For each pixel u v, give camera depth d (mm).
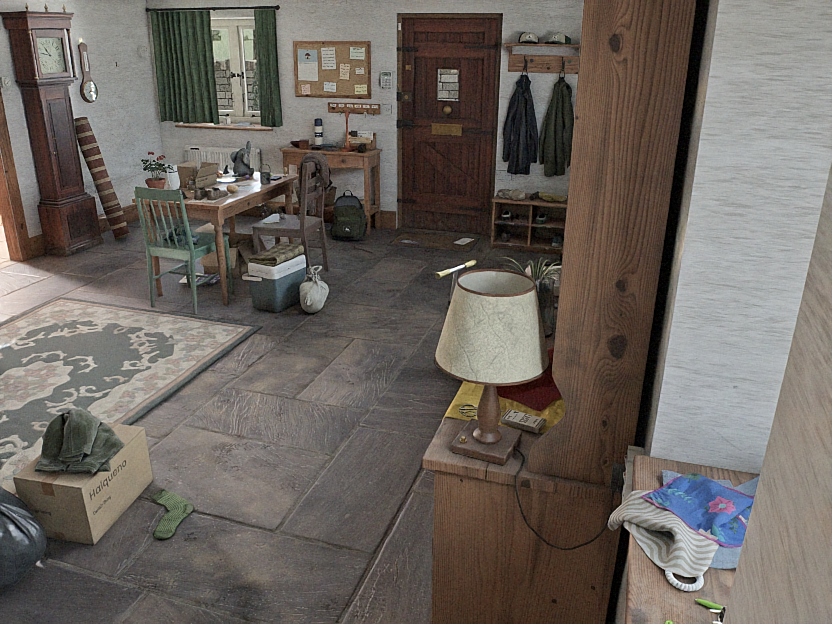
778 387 1182
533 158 6269
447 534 1736
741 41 1015
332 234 6541
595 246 1374
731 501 1123
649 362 1734
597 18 1226
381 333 4504
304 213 5127
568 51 5893
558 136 6076
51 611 2269
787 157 1052
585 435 1530
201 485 2949
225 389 3762
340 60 6520
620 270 1376
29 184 5849
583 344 1456
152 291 4857
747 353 1178
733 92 1043
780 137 1045
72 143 5988
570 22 5805
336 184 7004
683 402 1245
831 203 332
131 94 6914
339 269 5737
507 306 1474
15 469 3005
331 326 4604
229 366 4028
